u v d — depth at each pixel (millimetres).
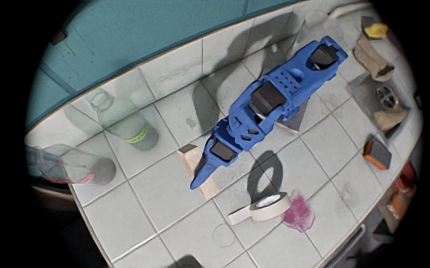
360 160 499
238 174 446
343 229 437
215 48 426
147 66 346
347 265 1187
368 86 638
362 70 603
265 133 219
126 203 397
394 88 625
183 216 405
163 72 391
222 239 401
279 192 416
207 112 482
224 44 432
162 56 347
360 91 624
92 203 386
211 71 510
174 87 470
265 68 524
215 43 408
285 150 479
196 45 377
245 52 526
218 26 380
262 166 459
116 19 234
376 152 482
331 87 558
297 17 506
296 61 234
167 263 372
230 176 443
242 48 496
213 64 483
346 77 580
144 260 368
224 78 518
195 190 424
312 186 460
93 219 377
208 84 506
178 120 467
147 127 358
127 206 395
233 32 409
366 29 633
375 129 537
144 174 420
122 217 387
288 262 401
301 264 402
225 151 242
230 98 502
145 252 373
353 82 576
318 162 480
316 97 539
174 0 263
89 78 292
